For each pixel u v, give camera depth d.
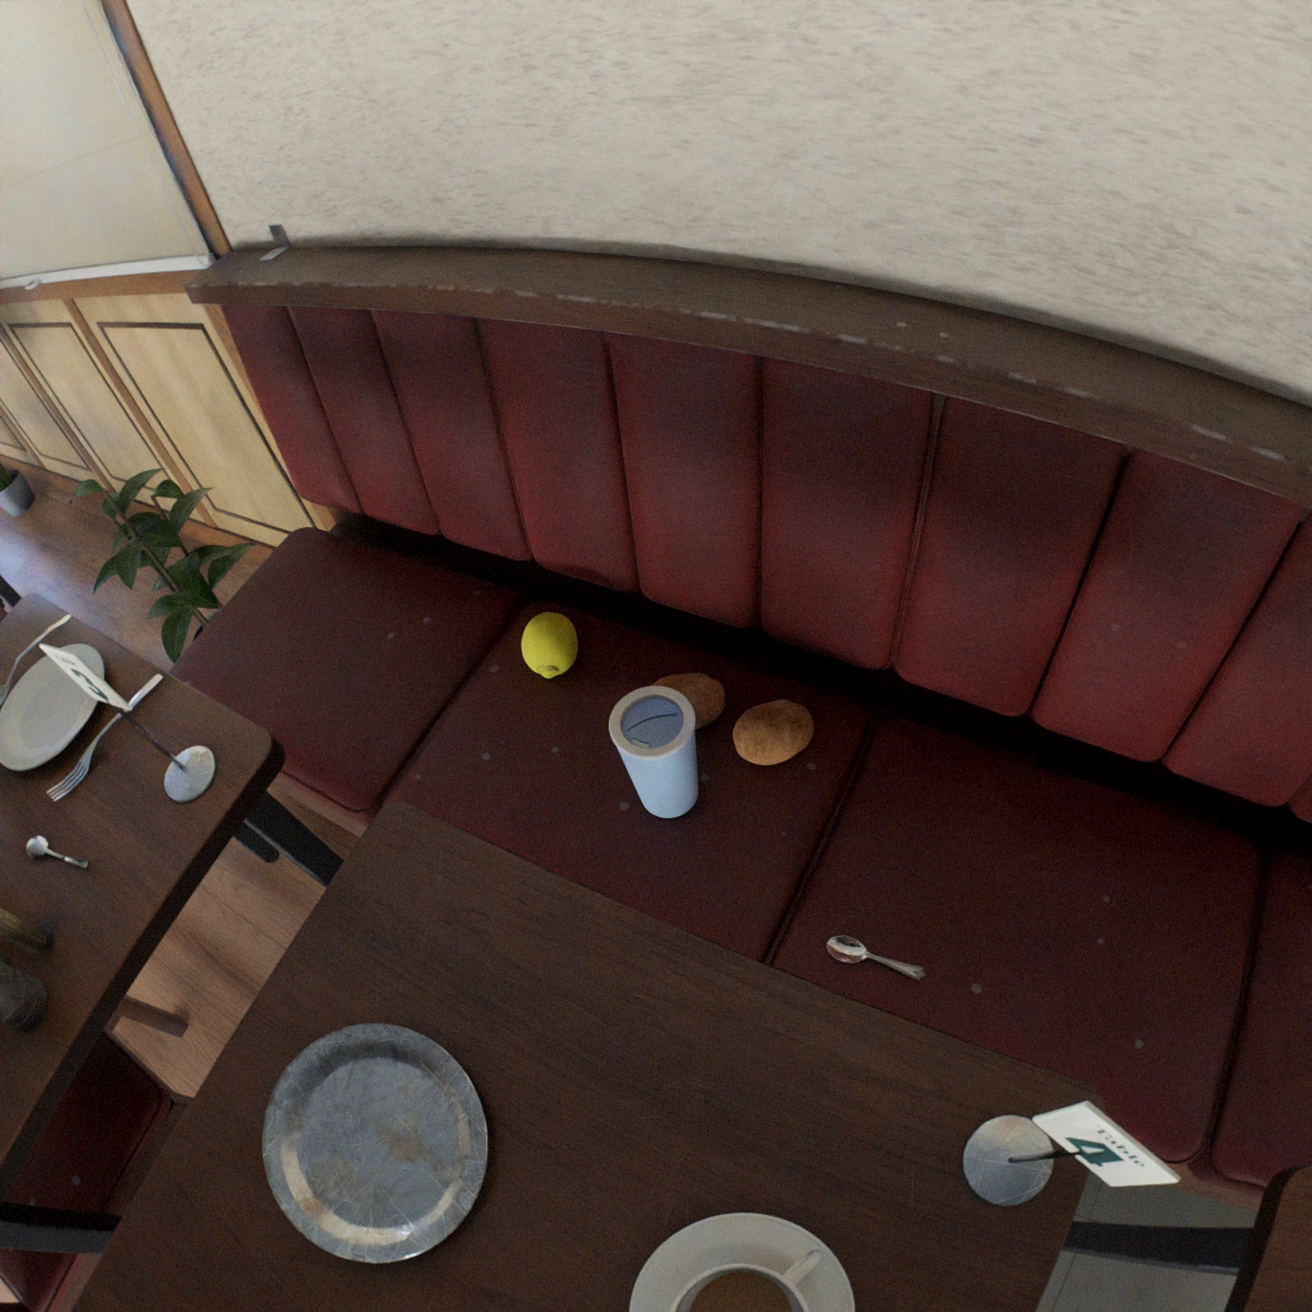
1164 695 0.776
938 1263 0.416
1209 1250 0.494
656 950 0.570
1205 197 0.468
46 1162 0.750
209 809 0.691
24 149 0.997
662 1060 0.523
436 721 1.107
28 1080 0.544
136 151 0.914
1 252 1.324
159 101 0.827
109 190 1.014
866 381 0.710
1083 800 0.889
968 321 0.645
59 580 2.180
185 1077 1.250
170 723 0.760
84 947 0.619
